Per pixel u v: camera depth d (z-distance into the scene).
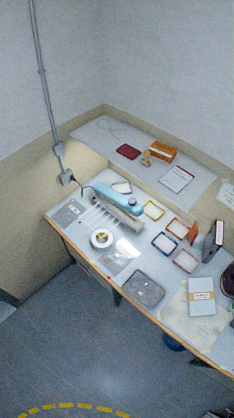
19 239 1.439
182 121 0.993
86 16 0.824
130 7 0.727
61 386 1.421
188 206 0.902
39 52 0.788
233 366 0.828
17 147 1.045
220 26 0.551
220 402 1.213
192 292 1.108
